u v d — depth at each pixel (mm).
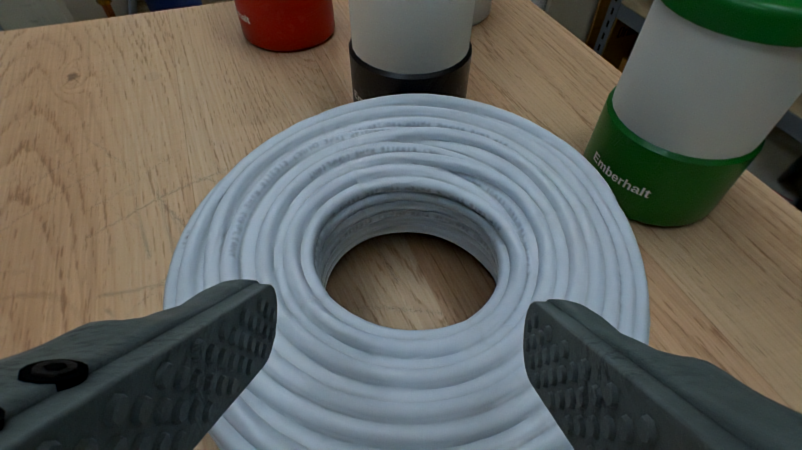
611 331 71
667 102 191
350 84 314
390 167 183
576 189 172
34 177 249
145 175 252
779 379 184
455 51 239
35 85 304
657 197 219
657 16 186
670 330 197
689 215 226
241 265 148
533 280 149
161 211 235
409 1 210
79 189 244
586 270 147
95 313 196
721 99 178
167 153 264
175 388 55
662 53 185
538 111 298
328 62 332
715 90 177
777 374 185
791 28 153
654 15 188
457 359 130
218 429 118
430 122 198
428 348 130
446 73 243
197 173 254
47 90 301
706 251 225
